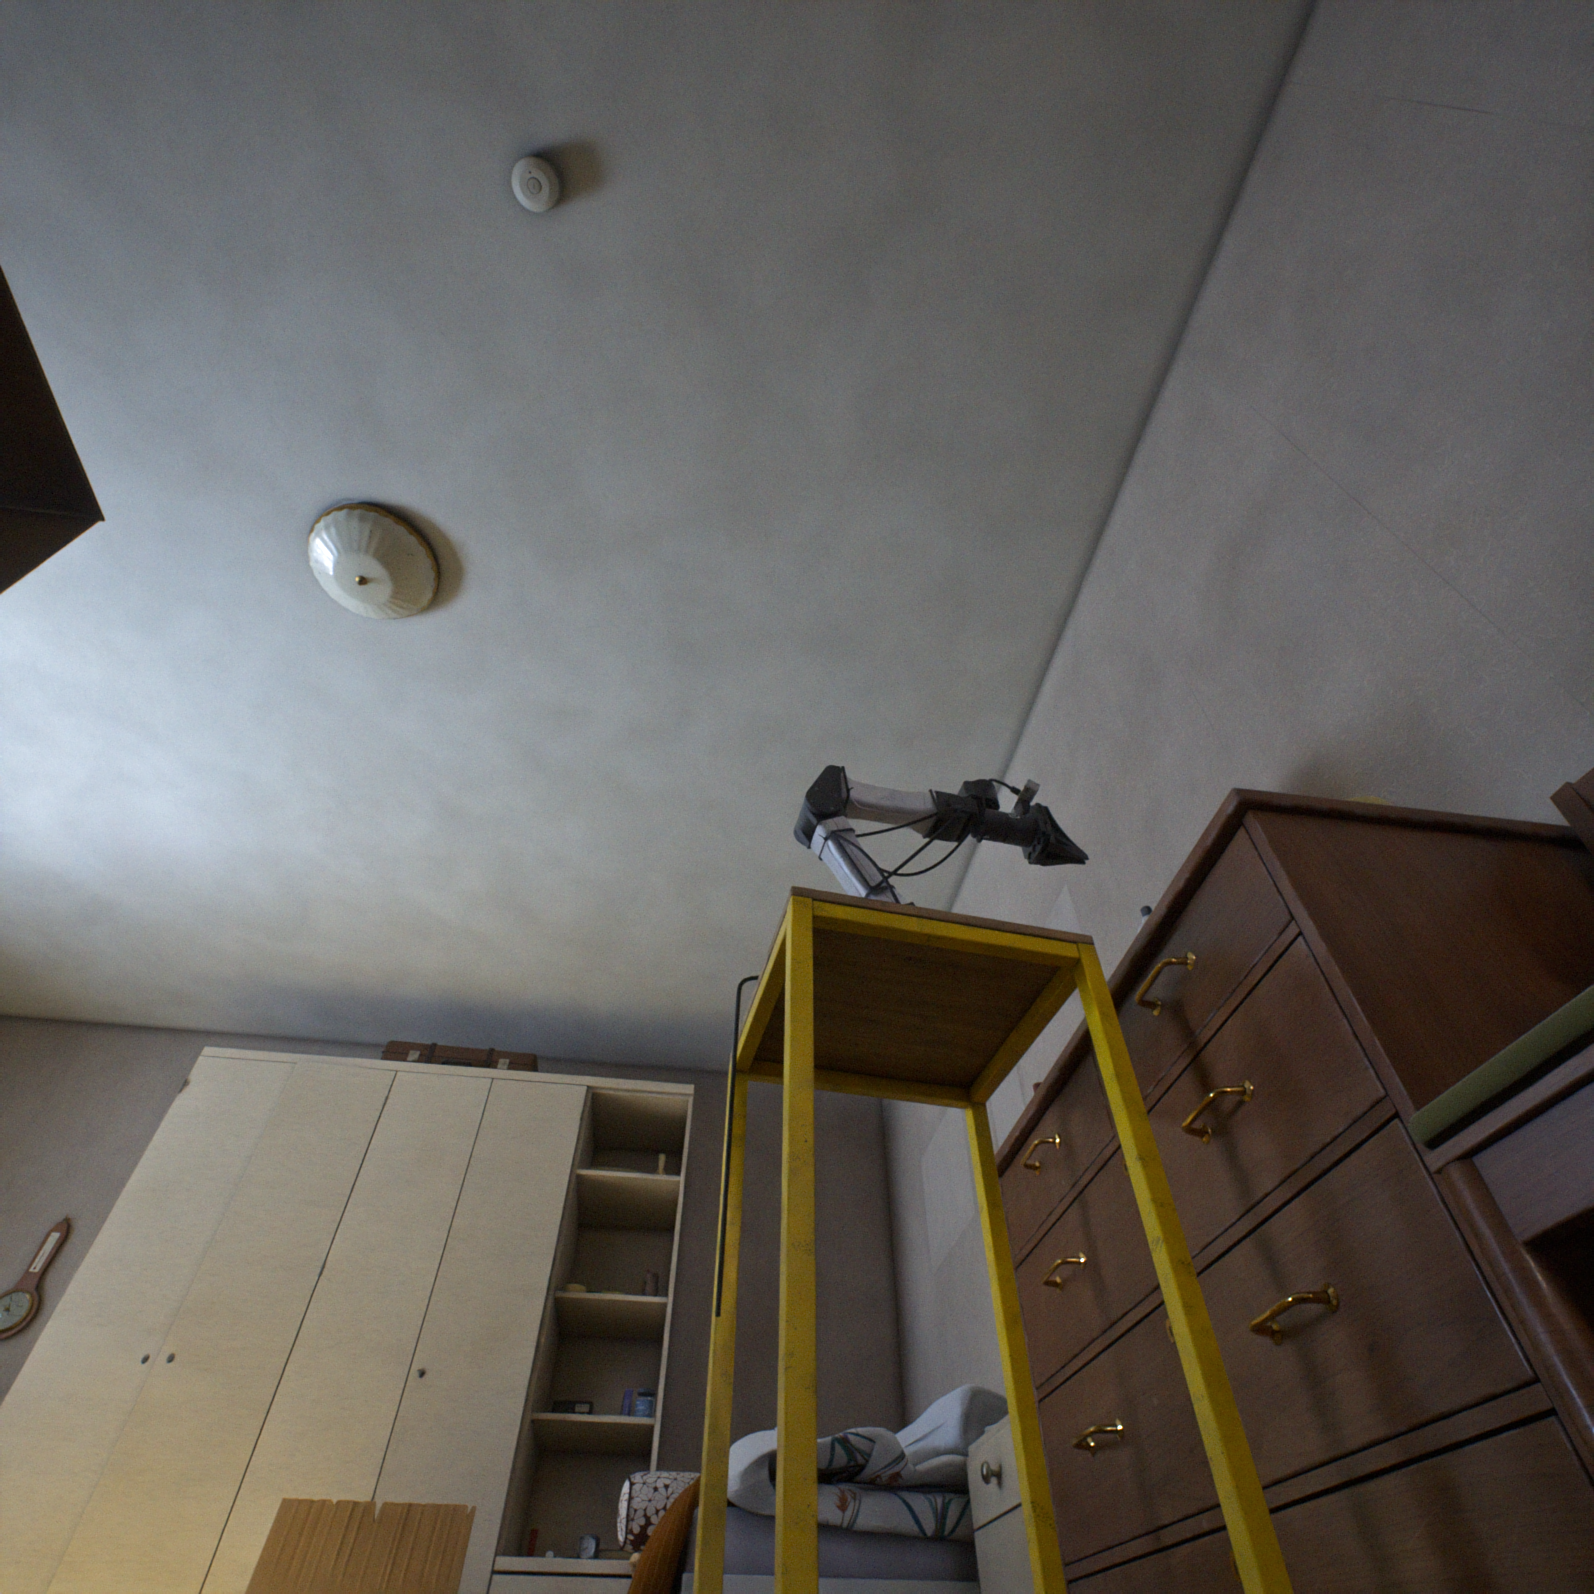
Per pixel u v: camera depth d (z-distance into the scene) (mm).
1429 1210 667
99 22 1807
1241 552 1831
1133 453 2400
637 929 3834
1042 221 2035
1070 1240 1262
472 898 3702
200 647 2858
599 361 2253
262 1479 2746
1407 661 1348
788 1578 600
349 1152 3507
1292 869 884
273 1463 2778
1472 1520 605
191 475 2465
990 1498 1611
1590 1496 531
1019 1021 1239
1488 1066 563
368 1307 3127
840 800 1448
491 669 2908
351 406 2334
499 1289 3225
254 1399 2888
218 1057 3731
